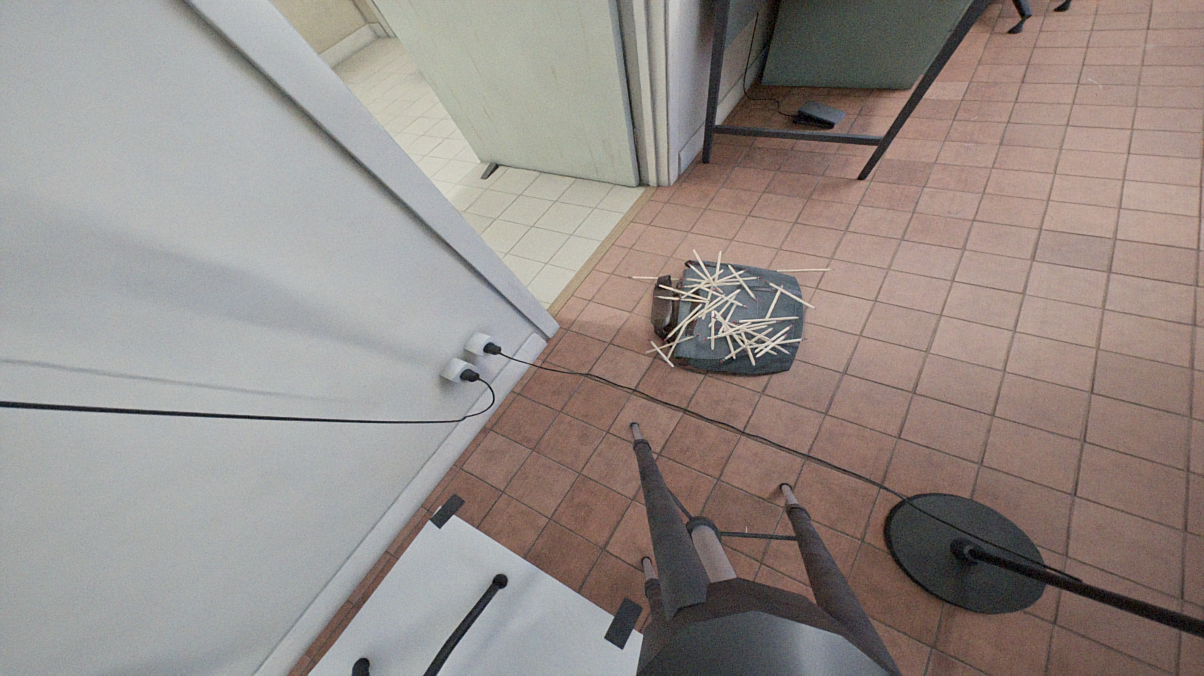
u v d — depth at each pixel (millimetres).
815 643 105
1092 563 722
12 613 421
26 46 273
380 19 3001
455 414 995
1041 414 863
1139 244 1017
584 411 1090
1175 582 688
